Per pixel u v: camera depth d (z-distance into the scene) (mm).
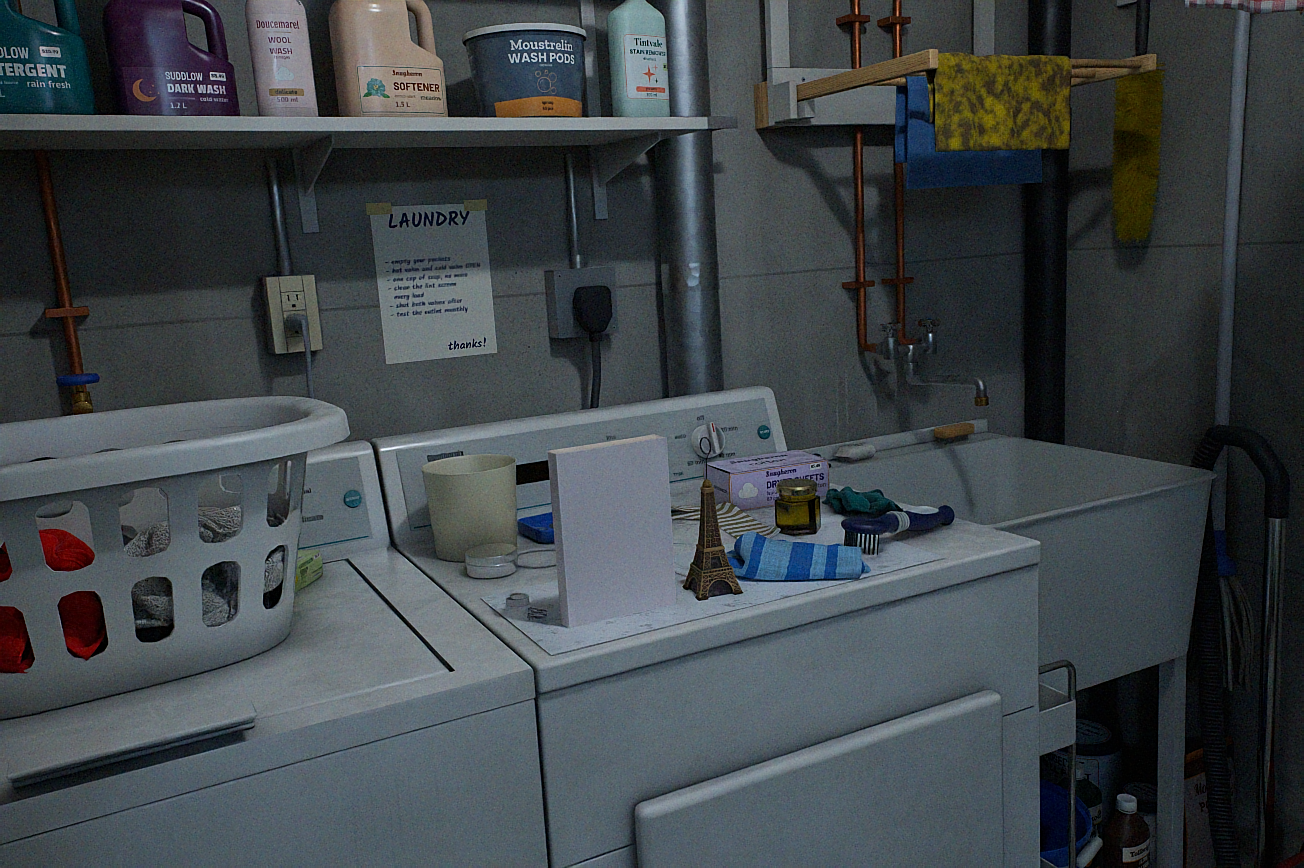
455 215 1770
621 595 1158
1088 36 2275
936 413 2324
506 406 1858
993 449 2280
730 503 1562
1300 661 2056
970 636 1317
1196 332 2146
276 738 932
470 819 1029
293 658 1102
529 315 1855
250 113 1608
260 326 1653
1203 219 2102
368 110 1496
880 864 1254
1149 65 1845
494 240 1809
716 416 1769
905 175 2198
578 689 1070
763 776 1158
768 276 2075
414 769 995
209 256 1607
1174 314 2183
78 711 1006
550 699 1057
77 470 945
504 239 1817
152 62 1375
